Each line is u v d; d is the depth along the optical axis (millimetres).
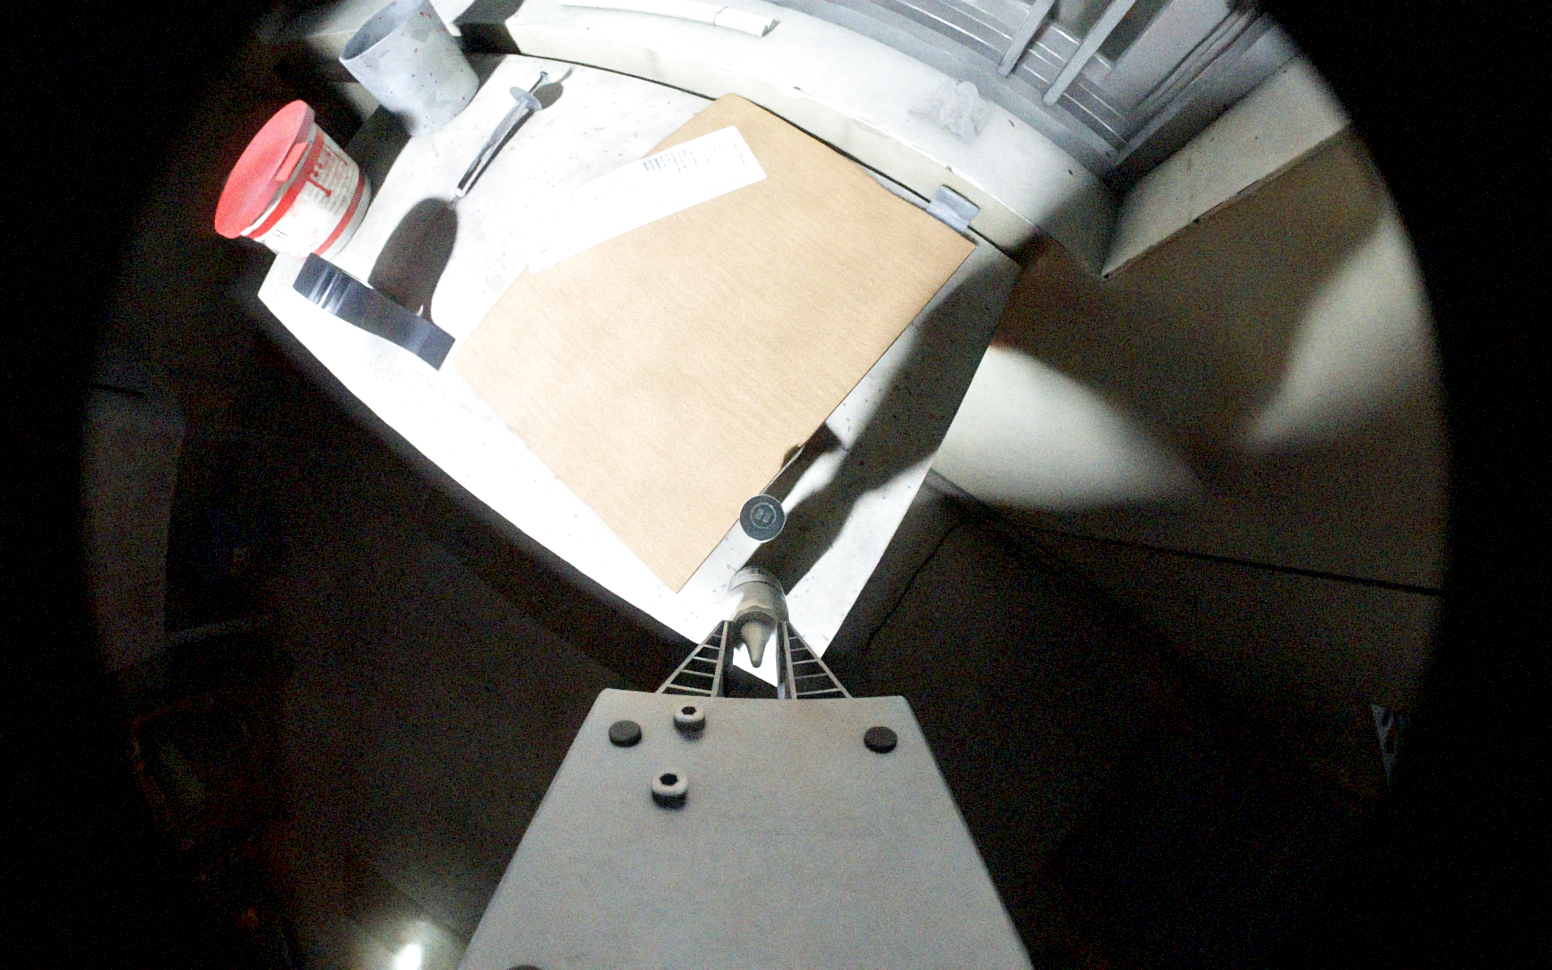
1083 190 231
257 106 413
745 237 247
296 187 162
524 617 1006
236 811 688
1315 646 334
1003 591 1043
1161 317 219
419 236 246
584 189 249
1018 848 1042
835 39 227
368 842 971
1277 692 595
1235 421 232
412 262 246
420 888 976
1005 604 1043
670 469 242
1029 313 318
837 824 53
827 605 253
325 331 243
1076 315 282
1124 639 1055
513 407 244
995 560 1043
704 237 247
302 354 801
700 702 83
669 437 245
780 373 242
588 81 251
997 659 1041
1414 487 90
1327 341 116
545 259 245
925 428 255
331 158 182
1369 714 269
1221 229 133
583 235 246
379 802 979
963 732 1037
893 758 67
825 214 249
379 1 213
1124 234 212
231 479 953
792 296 249
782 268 248
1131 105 208
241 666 822
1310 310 115
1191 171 146
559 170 250
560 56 260
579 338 246
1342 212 62
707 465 239
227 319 719
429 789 989
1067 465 518
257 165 135
